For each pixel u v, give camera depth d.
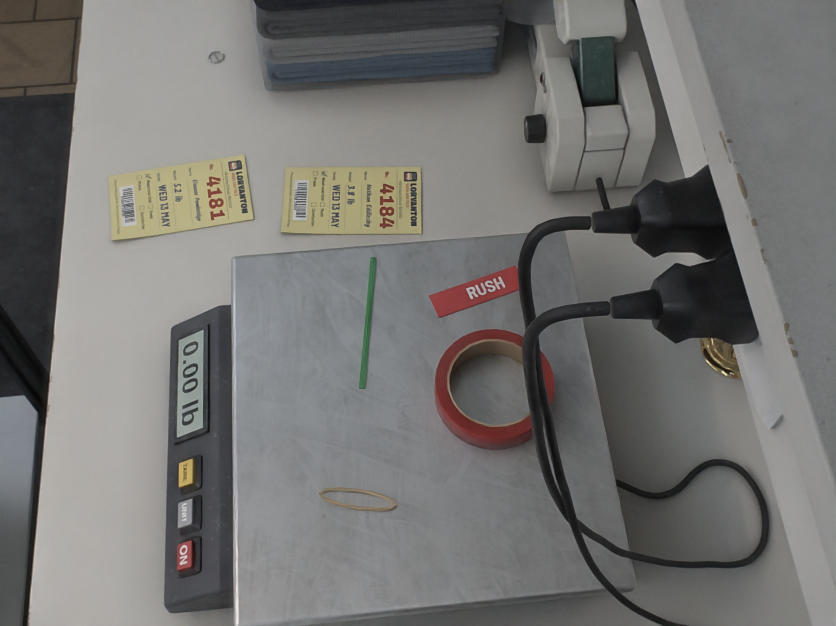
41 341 1.982
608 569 0.787
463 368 0.871
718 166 0.332
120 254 1.033
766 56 0.343
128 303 1.005
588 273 1.028
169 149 1.100
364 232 1.048
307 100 1.137
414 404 0.854
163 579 0.871
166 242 1.041
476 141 1.110
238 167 1.088
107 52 1.169
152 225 1.050
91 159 1.092
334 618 0.769
